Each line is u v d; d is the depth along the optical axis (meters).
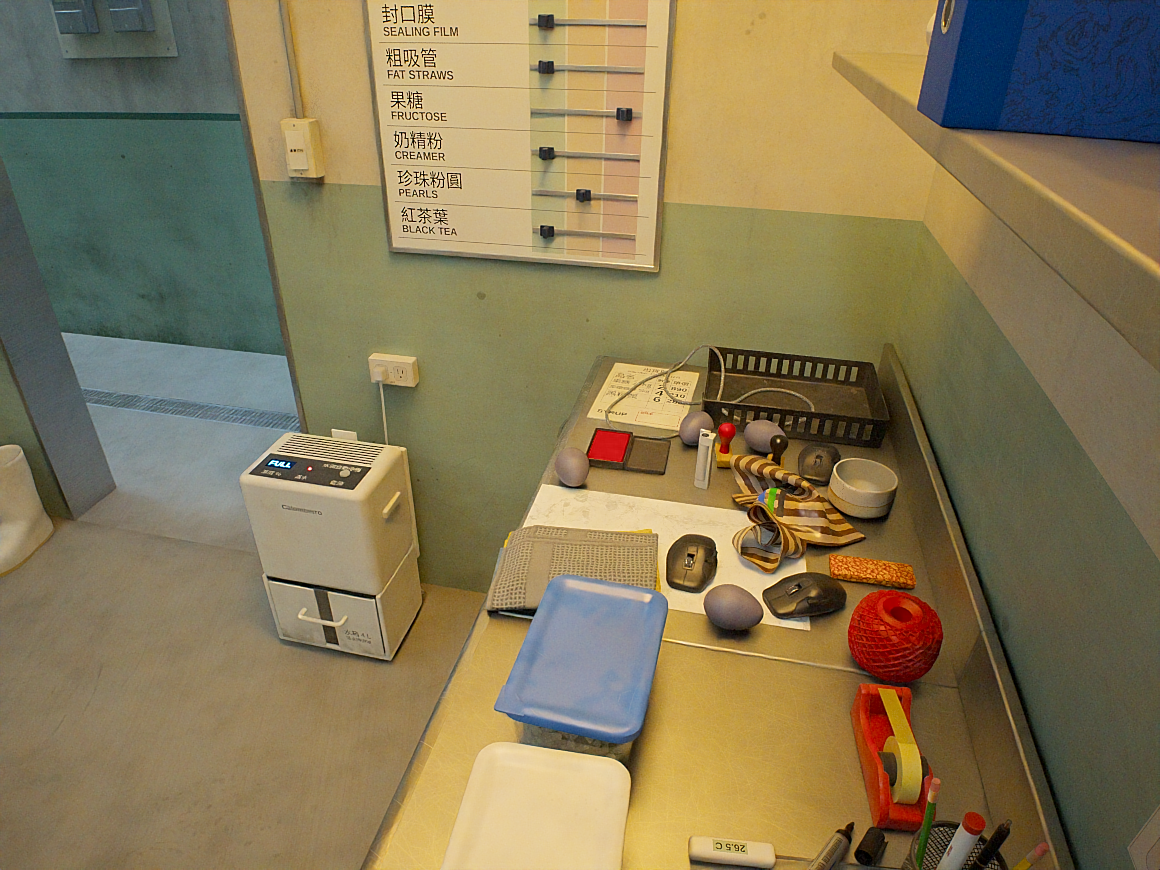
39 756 1.734
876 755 0.764
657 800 0.770
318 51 1.550
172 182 3.357
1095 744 0.623
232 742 1.788
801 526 1.134
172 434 3.047
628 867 0.708
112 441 2.995
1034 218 0.263
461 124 1.551
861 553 1.118
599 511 1.204
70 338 3.902
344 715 1.865
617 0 1.369
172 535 2.477
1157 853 0.468
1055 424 0.783
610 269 1.654
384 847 0.723
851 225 1.491
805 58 1.359
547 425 1.900
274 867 1.525
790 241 1.535
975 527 0.983
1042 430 0.814
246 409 3.237
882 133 1.393
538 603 0.982
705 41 1.383
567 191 1.570
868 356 1.621
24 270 2.224
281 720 1.848
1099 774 0.609
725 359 1.619
